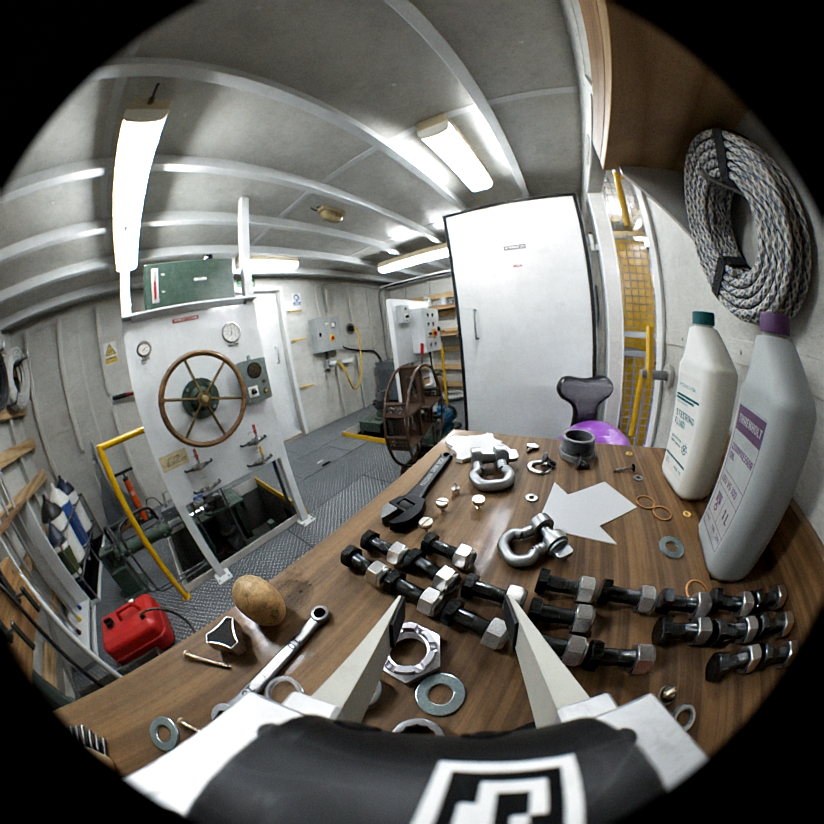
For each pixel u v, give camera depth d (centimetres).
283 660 12.3
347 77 36.0
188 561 150.8
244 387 109.9
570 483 30.3
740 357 14.6
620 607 12.2
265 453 132.8
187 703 6.0
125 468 143.6
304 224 154.4
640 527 19.0
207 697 7.4
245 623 15.5
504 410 177.0
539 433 166.6
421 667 11.8
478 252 149.5
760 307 6.9
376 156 91.6
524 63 24.5
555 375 148.9
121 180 25.8
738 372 15.6
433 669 11.8
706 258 14.0
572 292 125.8
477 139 78.2
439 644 13.7
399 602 12.3
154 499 167.4
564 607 14.6
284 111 45.9
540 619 13.5
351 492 188.1
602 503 24.6
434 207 161.2
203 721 5.2
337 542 26.8
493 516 27.8
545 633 13.0
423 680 11.4
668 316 39.9
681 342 34.5
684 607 7.9
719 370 13.5
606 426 101.8
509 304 151.3
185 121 27.5
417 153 91.8
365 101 50.6
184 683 7.6
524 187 113.3
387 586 18.8
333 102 48.1
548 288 133.5
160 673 7.3
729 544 7.7
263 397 123.7
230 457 114.8
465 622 14.6
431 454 45.8
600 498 25.6
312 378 334.8
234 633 12.9
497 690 9.7
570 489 29.1
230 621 14.0
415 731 7.7
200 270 87.1
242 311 113.6
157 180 47.9
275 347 290.8
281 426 309.8
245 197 97.1
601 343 148.8
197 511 122.6
